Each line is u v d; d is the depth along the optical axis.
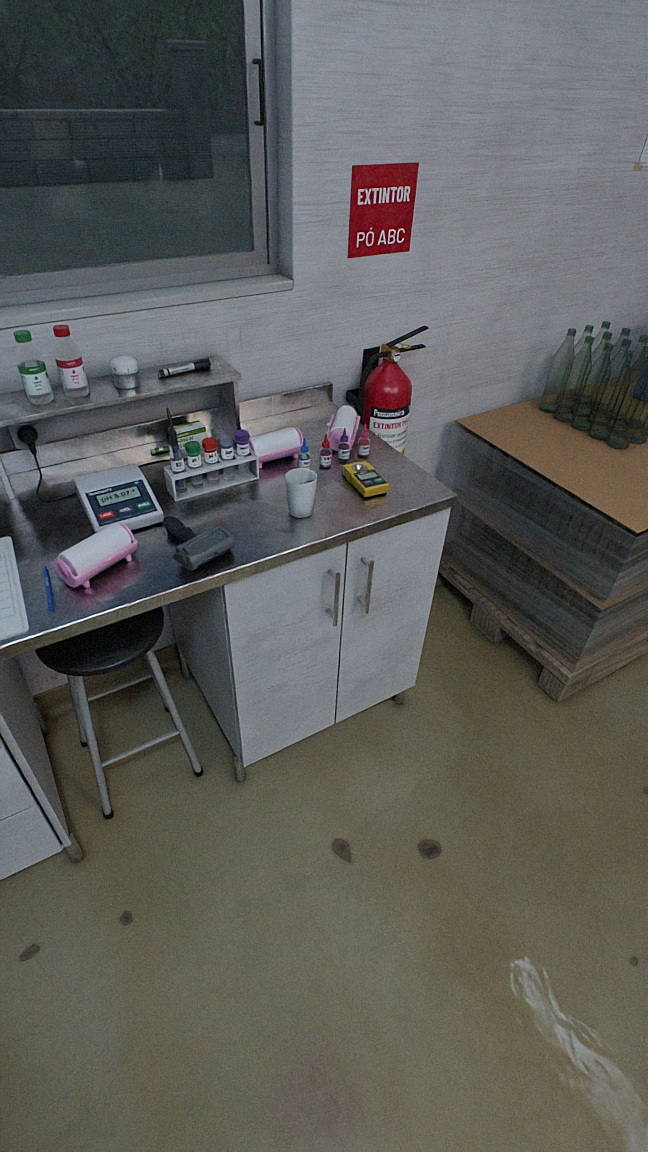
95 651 1.414
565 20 1.543
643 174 1.981
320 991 1.428
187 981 1.437
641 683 2.181
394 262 1.699
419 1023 1.385
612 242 2.090
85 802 1.777
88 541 1.166
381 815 1.769
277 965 1.467
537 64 1.573
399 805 1.795
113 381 1.442
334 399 1.873
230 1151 1.214
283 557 1.279
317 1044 1.350
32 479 1.468
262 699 1.568
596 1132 1.249
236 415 1.577
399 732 1.993
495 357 2.127
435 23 1.390
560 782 1.867
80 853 1.636
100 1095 1.274
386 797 1.814
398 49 1.382
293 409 1.797
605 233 2.048
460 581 2.374
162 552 1.261
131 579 1.193
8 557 1.228
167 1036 1.355
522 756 1.935
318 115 1.377
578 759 1.932
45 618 1.103
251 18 1.283
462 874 1.645
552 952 1.504
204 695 1.909
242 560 1.247
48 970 1.447
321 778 1.857
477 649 2.290
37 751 1.528
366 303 1.731
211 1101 1.271
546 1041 1.365
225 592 1.268
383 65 1.385
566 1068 1.329
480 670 2.210
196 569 1.221
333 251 1.587
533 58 1.558
